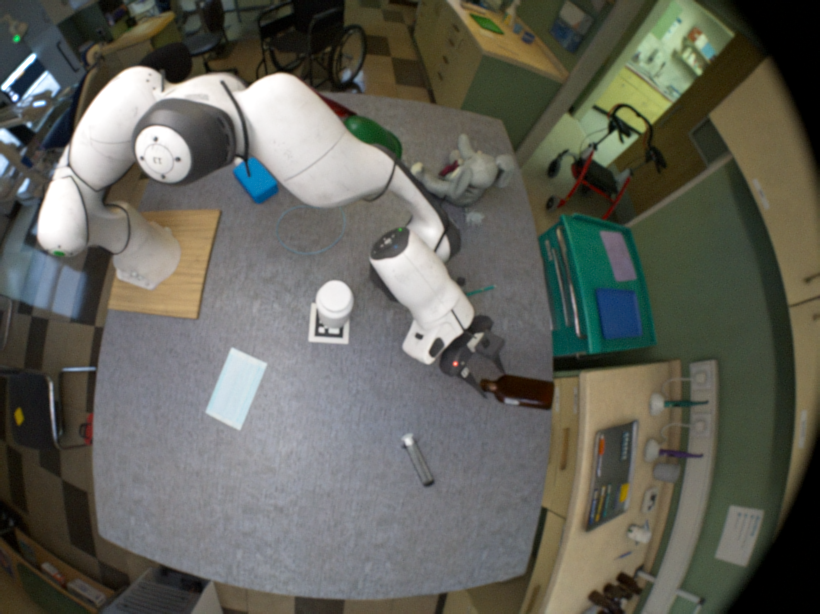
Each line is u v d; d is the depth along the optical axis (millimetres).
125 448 567
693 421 404
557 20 824
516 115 1415
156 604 767
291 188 329
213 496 547
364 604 1085
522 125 1481
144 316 662
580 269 739
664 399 508
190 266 681
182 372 627
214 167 268
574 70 926
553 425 720
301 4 1481
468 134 841
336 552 514
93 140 244
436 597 1082
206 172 265
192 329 655
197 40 1648
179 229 710
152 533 504
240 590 1098
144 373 623
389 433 596
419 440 591
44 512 1102
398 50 2334
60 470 1230
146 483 545
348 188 325
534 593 474
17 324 1504
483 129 854
